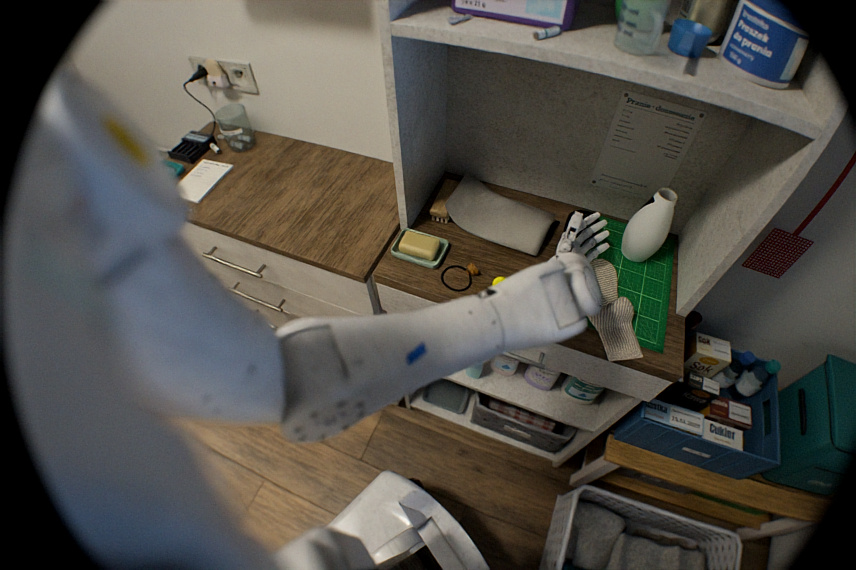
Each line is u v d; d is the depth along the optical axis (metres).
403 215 0.796
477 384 1.077
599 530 1.144
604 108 0.692
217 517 0.095
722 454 0.842
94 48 1.051
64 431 0.050
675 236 0.834
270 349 0.276
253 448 1.393
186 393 0.220
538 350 0.755
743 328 0.972
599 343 0.679
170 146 1.329
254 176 0.971
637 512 1.148
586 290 0.511
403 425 1.456
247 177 0.969
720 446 0.817
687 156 0.695
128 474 0.059
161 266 0.168
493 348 0.431
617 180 0.792
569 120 0.736
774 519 1.194
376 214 0.891
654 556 1.088
